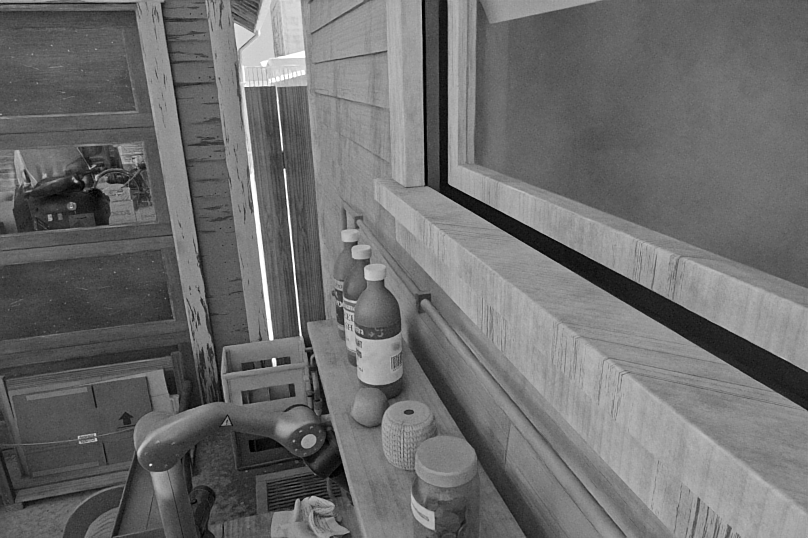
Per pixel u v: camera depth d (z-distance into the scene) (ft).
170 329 9.847
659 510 1.428
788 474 0.971
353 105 5.340
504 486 2.682
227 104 8.529
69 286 9.230
